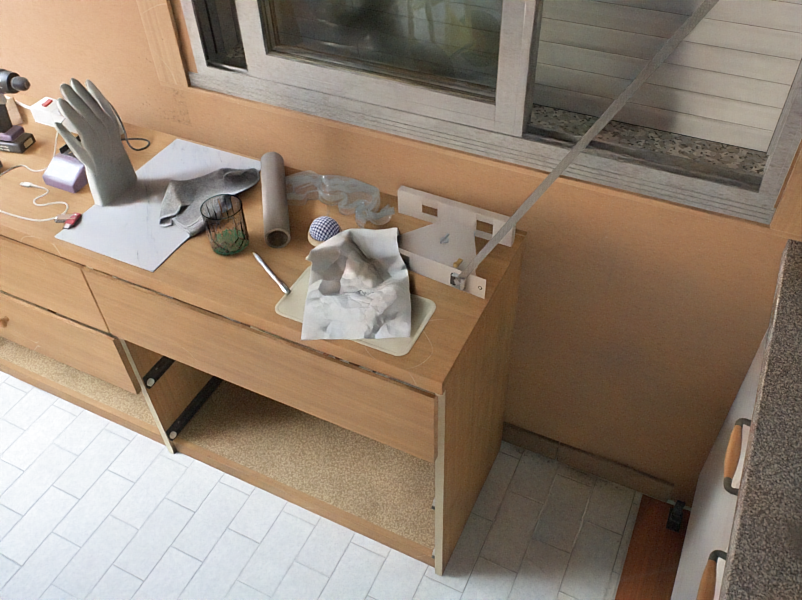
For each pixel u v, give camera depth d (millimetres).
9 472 1991
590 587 1716
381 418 1363
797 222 1218
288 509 1885
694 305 1439
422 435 1337
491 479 1928
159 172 1651
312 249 1326
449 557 1766
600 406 1757
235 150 1748
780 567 846
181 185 1560
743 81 1277
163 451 2023
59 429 2088
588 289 1535
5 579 1775
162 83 1695
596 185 1352
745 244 1303
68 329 1739
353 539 1820
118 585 1756
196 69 1632
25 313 1792
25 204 1587
